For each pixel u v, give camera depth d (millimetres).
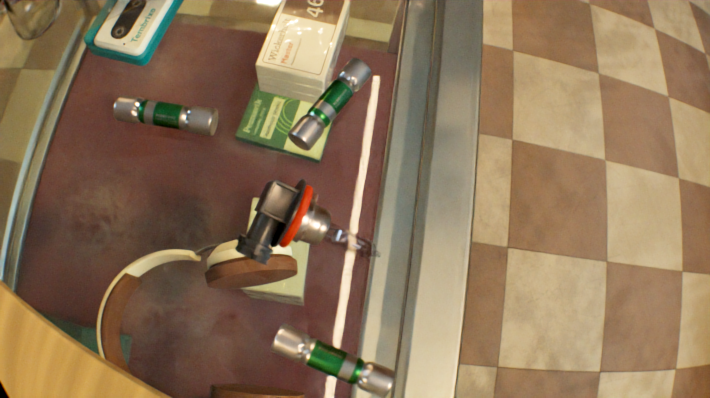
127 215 695
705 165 1410
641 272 1263
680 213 1338
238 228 709
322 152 747
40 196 684
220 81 779
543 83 1413
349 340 678
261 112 752
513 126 1353
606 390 1148
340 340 677
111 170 713
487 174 1298
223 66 788
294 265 424
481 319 1177
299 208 204
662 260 1282
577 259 1253
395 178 276
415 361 225
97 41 491
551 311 1202
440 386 243
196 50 792
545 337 1179
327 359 201
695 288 1267
